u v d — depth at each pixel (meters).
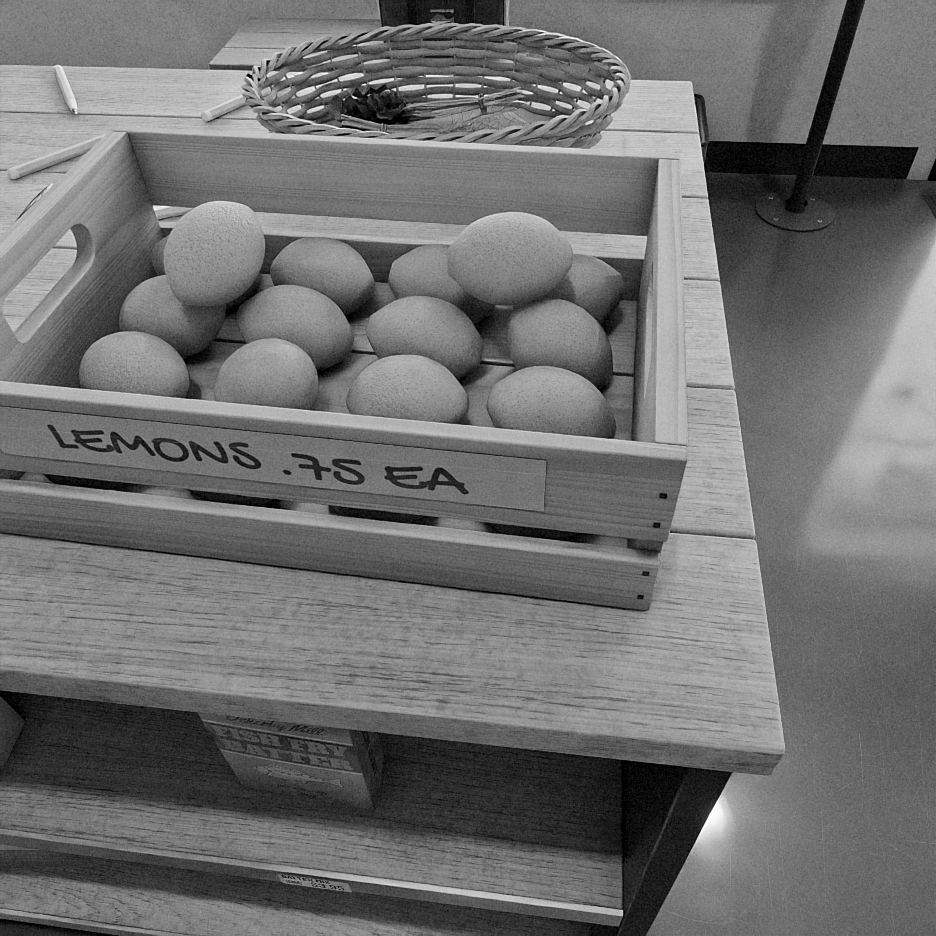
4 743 0.749
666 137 0.802
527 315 0.501
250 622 0.431
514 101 0.869
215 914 0.969
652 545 0.400
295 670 0.411
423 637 0.422
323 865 0.685
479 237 0.483
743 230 2.266
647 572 0.402
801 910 1.098
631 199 0.547
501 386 0.470
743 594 0.435
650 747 0.389
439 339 0.509
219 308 0.545
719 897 1.112
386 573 0.441
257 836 0.702
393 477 0.379
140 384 0.491
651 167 0.528
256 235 0.514
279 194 0.588
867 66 2.222
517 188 0.554
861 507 1.575
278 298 0.524
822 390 1.807
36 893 0.990
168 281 0.504
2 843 0.728
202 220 0.495
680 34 2.222
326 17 2.306
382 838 0.698
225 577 0.452
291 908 0.971
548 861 0.682
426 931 0.951
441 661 0.413
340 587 0.445
